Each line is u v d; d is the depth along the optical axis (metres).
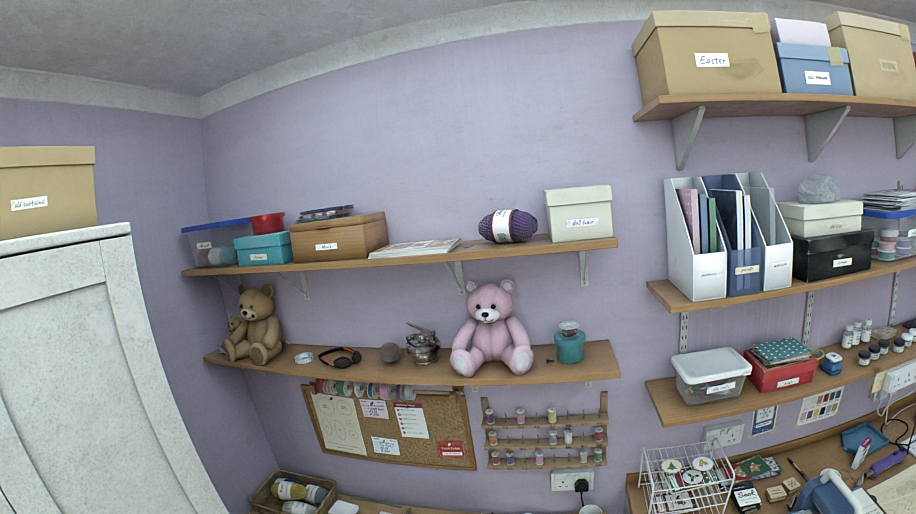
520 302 1.046
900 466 0.577
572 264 1.008
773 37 0.657
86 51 0.535
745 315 0.934
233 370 1.236
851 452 0.763
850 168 0.812
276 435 1.305
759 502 0.738
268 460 1.292
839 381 0.683
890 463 0.589
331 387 1.054
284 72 1.072
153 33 0.618
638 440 1.037
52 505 0.197
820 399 0.903
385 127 1.050
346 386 1.053
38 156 0.329
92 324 0.378
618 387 1.027
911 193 0.608
